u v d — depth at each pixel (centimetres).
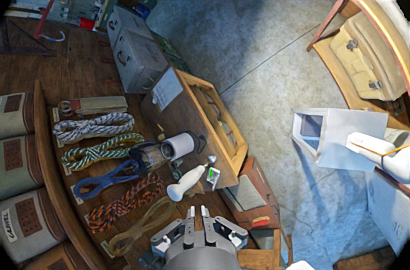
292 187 113.7
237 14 103.8
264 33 96.7
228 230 12.7
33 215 14.0
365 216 62.0
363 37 27.5
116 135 64.0
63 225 19.3
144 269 42.7
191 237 10.5
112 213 41.1
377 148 18.3
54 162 33.5
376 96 36.9
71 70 59.6
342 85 61.6
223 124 121.6
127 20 81.6
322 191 94.8
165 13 154.0
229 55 122.5
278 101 107.6
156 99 85.5
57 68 50.5
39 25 21.5
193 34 138.7
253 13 95.1
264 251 78.3
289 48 88.8
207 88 130.4
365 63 34.6
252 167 102.5
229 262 6.2
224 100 138.8
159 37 138.1
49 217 17.7
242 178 100.5
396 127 35.9
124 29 72.1
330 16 34.6
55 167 32.8
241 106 129.6
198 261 6.0
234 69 123.8
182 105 74.8
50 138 36.7
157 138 96.9
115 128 58.5
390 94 25.5
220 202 123.9
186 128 77.0
